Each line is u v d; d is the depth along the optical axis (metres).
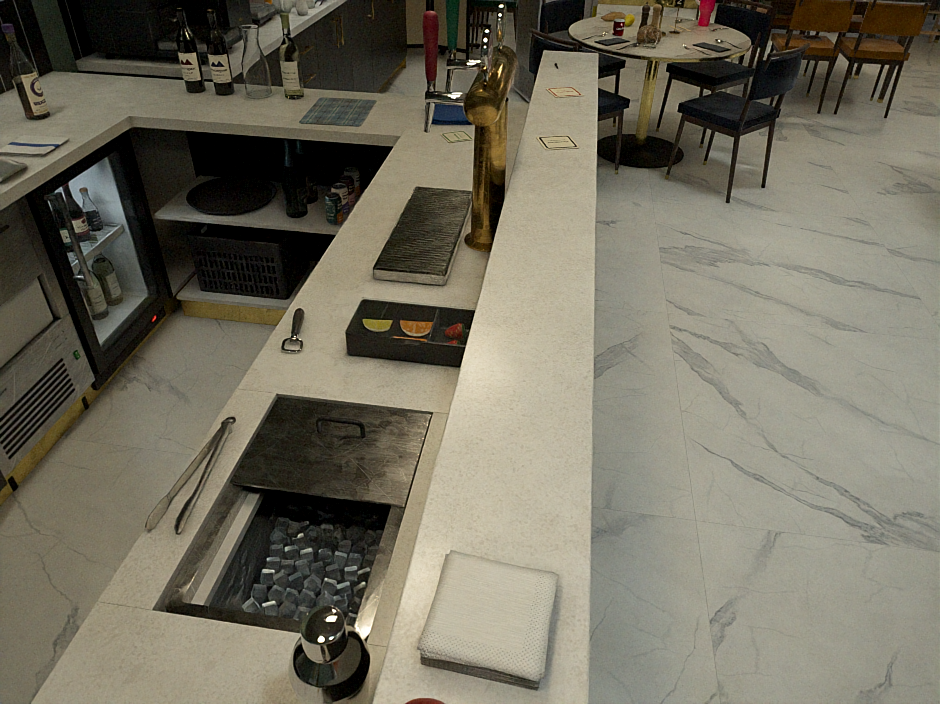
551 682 0.682
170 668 0.891
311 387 1.338
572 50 3.801
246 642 0.921
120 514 2.214
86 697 0.860
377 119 2.553
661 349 2.971
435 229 1.805
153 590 0.981
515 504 0.860
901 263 3.608
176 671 0.888
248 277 2.967
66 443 2.459
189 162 3.088
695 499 2.309
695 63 4.850
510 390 1.033
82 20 3.092
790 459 2.465
